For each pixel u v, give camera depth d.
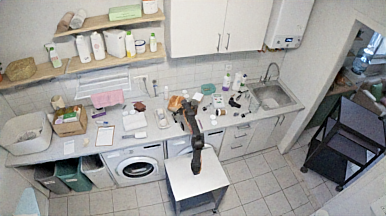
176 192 1.544
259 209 2.208
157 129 1.894
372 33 2.506
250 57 2.239
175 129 1.902
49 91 1.800
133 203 2.231
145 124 1.889
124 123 1.878
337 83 2.570
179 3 1.307
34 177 1.836
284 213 2.156
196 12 1.388
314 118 2.830
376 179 1.320
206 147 2.111
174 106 2.011
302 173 2.540
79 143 1.736
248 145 2.498
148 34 1.735
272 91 2.515
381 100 3.019
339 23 1.484
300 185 2.413
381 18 1.076
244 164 2.656
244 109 2.117
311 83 2.020
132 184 2.372
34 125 1.781
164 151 2.072
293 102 2.224
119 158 1.911
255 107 2.144
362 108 1.985
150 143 1.818
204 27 1.494
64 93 1.877
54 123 1.683
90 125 1.893
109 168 1.991
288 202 2.254
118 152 1.829
